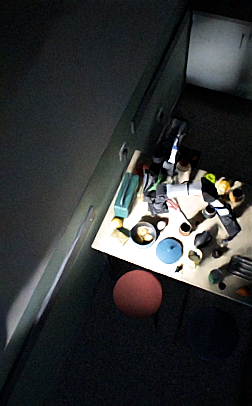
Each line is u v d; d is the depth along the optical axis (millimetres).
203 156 3485
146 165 2530
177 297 2957
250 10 2967
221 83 3541
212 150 3507
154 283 2549
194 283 2249
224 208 2183
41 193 1554
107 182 2385
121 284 2559
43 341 2188
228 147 3511
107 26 1644
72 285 2378
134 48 2065
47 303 1984
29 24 564
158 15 2284
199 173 2562
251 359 2740
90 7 1444
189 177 2553
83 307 2824
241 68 3316
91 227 2368
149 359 2778
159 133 3434
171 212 2452
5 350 1715
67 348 2758
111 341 2846
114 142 2260
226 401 2636
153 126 3112
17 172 1324
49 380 2577
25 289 1710
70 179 1799
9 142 1219
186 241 2362
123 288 2547
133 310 2482
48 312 2044
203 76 3552
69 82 1477
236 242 2342
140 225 2406
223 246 2335
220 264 2289
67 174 1746
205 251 2328
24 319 1811
